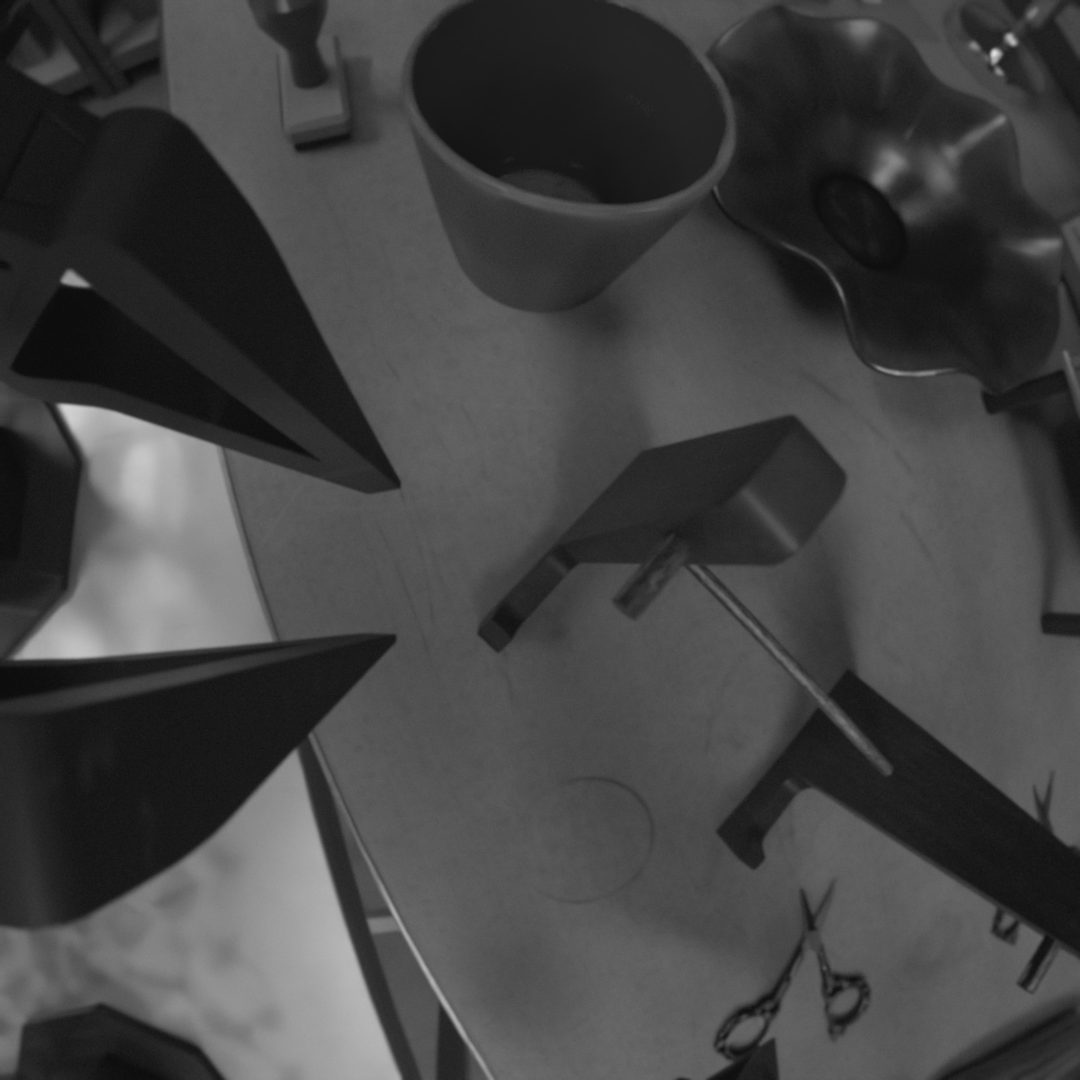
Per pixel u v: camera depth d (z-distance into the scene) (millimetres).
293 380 72
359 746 209
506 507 222
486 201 137
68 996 259
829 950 237
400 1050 320
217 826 52
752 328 244
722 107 144
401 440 217
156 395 74
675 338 238
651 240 163
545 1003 214
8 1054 243
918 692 250
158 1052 261
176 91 205
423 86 138
